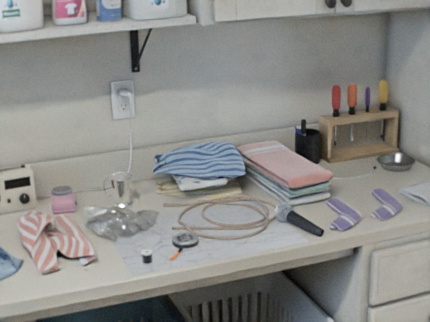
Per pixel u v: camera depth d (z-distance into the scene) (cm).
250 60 243.6
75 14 196.4
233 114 247.0
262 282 255.8
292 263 198.8
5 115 220.1
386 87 253.6
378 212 208.8
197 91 240.1
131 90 231.5
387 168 242.1
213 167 224.2
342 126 261.2
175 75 235.9
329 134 249.0
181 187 219.3
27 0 188.8
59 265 182.5
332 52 253.6
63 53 221.0
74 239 190.9
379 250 202.3
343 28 252.5
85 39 222.2
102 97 229.4
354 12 216.6
